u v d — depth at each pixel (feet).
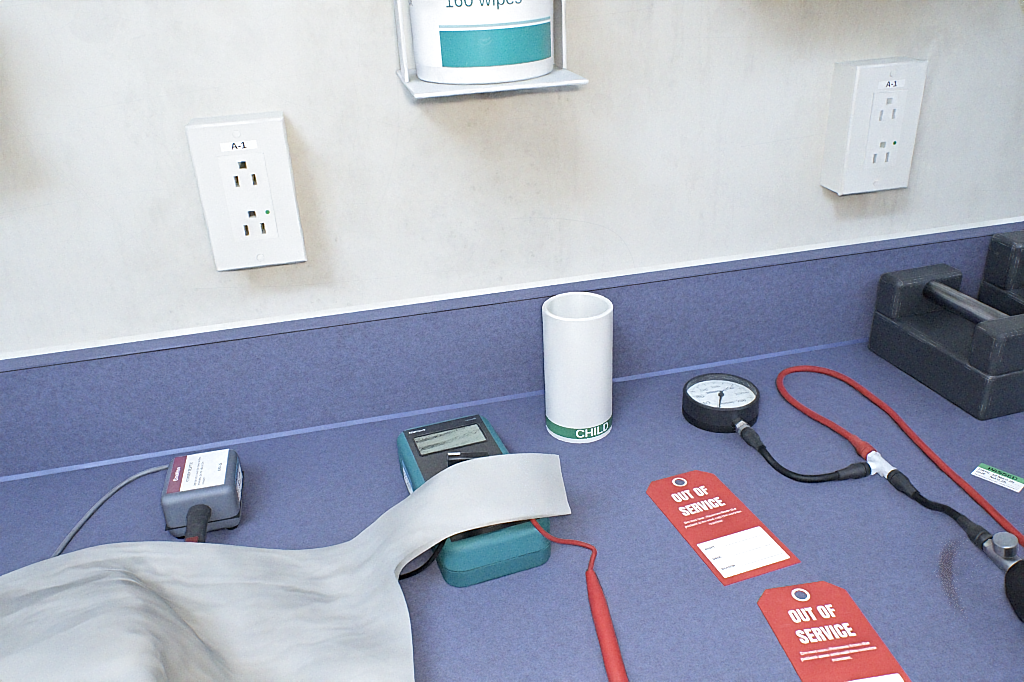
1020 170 2.736
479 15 1.778
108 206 2.108
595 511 2.027
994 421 2.305
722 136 2.430
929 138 2.601
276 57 2.054
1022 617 1.602
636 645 1.643
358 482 2.180
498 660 1.625
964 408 2.345
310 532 2.004
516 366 2.500
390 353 2.382
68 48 1.940
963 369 2.324
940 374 2.413
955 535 1.891
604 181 2.402
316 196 2.223
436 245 2.362
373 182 2.243
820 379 2.559
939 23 2.442
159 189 2.120
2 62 1.920
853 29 2.385
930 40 2.458
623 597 1.763
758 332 2.661
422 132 2.218
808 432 2.298
